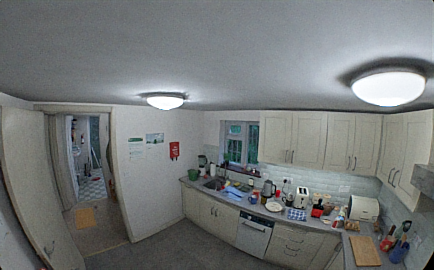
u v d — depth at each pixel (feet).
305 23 0.519
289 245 3.513
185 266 4.001
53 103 2.628
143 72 1.443
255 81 1.777
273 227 4.095
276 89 2.104
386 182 1.712
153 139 5.970
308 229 3.168
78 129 11.162
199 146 8.449
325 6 0.353
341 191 3.786
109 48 0.792
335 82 1.282
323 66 0.969
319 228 2.840
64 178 5.550
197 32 0.743
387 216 1.604
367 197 2.754
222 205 5.527
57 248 1.309
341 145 3.332
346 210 2.997
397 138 1.519
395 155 1.535
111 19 0.495
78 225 4.369
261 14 0.536
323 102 2.705
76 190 6.875
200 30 0.722
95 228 4.782
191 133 7.870
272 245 3.917
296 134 4.371
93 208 6.345
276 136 4.885
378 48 0.415
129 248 4.341
